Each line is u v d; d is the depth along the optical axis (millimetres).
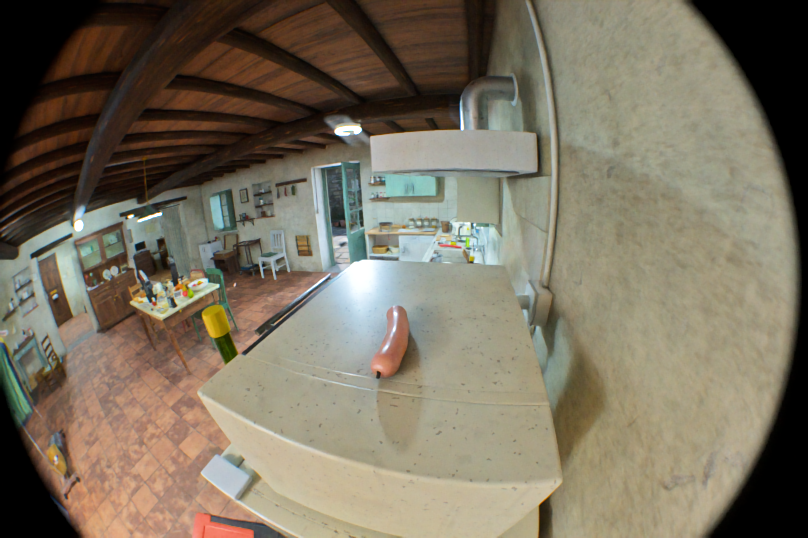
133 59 275
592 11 111
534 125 533
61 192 773
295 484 206
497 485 113
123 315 3027
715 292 71
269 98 1421
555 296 460
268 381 212
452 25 764
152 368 2001
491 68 1049
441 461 136
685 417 76
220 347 2564
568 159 359
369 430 165
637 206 179
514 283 862
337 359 247
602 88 185
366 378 219
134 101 460
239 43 612
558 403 359
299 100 1694
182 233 5021
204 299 2293
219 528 485
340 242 7499
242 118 1702
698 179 78
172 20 210
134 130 964
